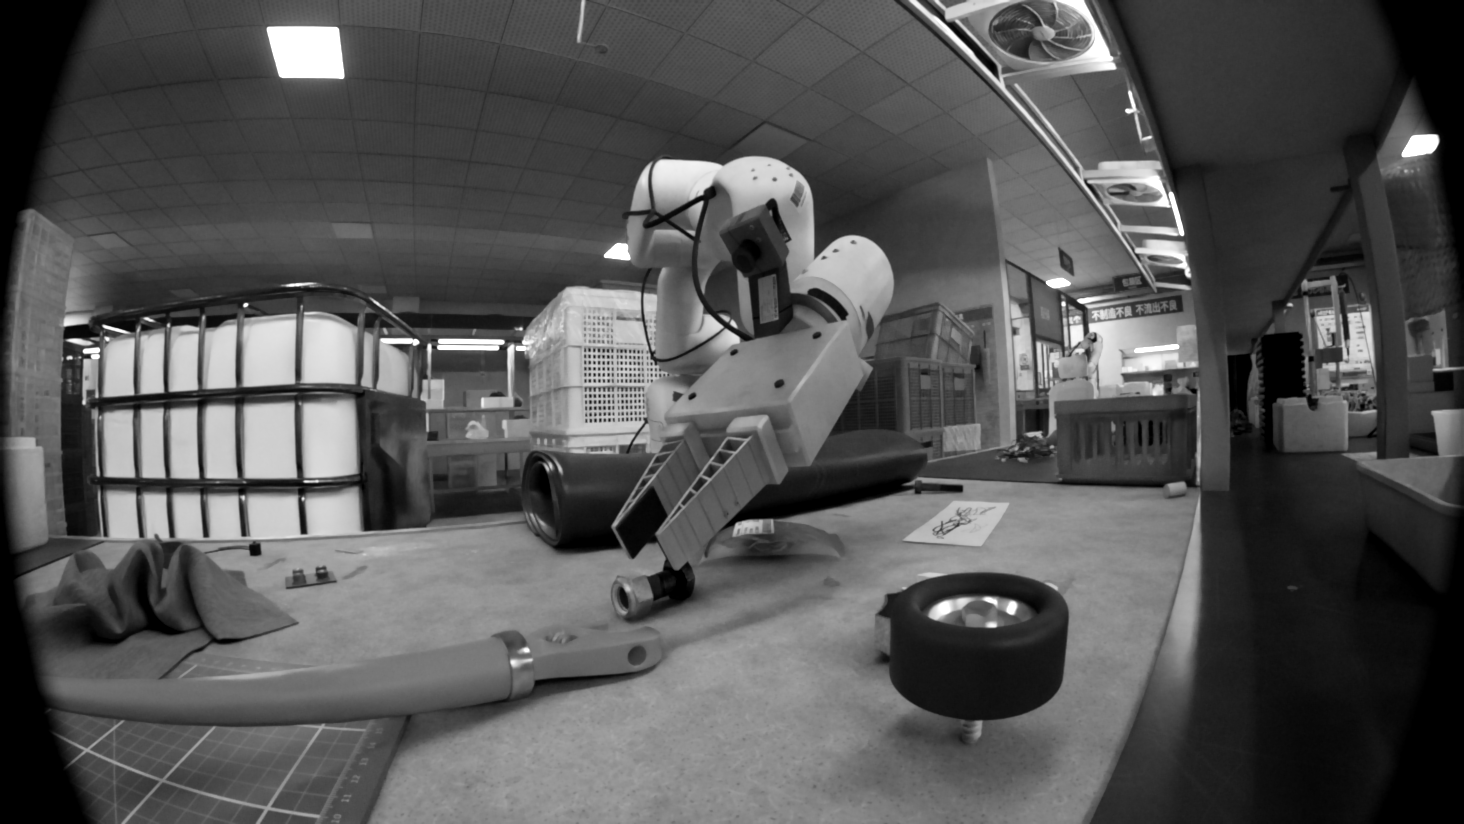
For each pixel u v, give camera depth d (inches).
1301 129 9.90
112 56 40.43
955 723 6.02
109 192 81.41
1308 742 2.56
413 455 64.51
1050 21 47.67
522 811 4.59
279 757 3.98
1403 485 3.86
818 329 13.04
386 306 330.48
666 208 24.60
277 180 138.04
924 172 201.99
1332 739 2.29
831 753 5.81
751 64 134.41
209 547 12.31
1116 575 10.05
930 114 156.98
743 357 13.91
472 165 172.46
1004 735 5.48
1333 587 5.03
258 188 137.28
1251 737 3.29
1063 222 242.25
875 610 10.67
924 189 210.50
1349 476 11.33
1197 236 16.11
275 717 3.84
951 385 133.73
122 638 4.18
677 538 9.43
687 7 109.51
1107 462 21.79
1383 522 5.00
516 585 13.00
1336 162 10.26
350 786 4.04
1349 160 8.74
